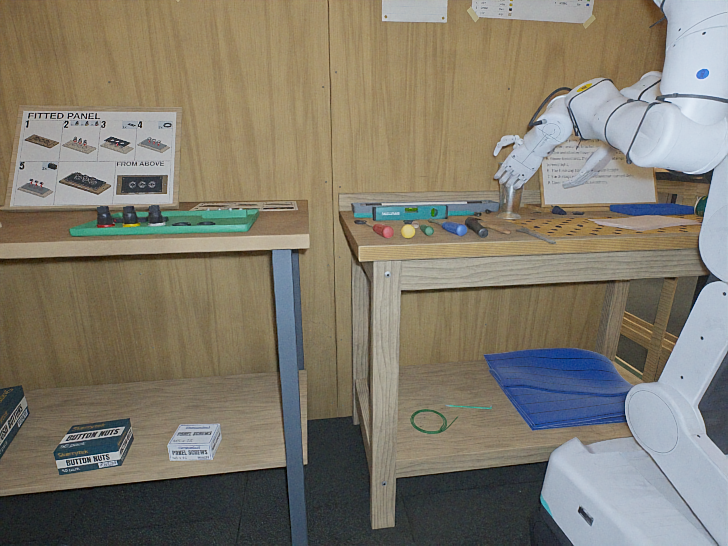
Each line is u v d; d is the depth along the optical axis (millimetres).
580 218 1194
